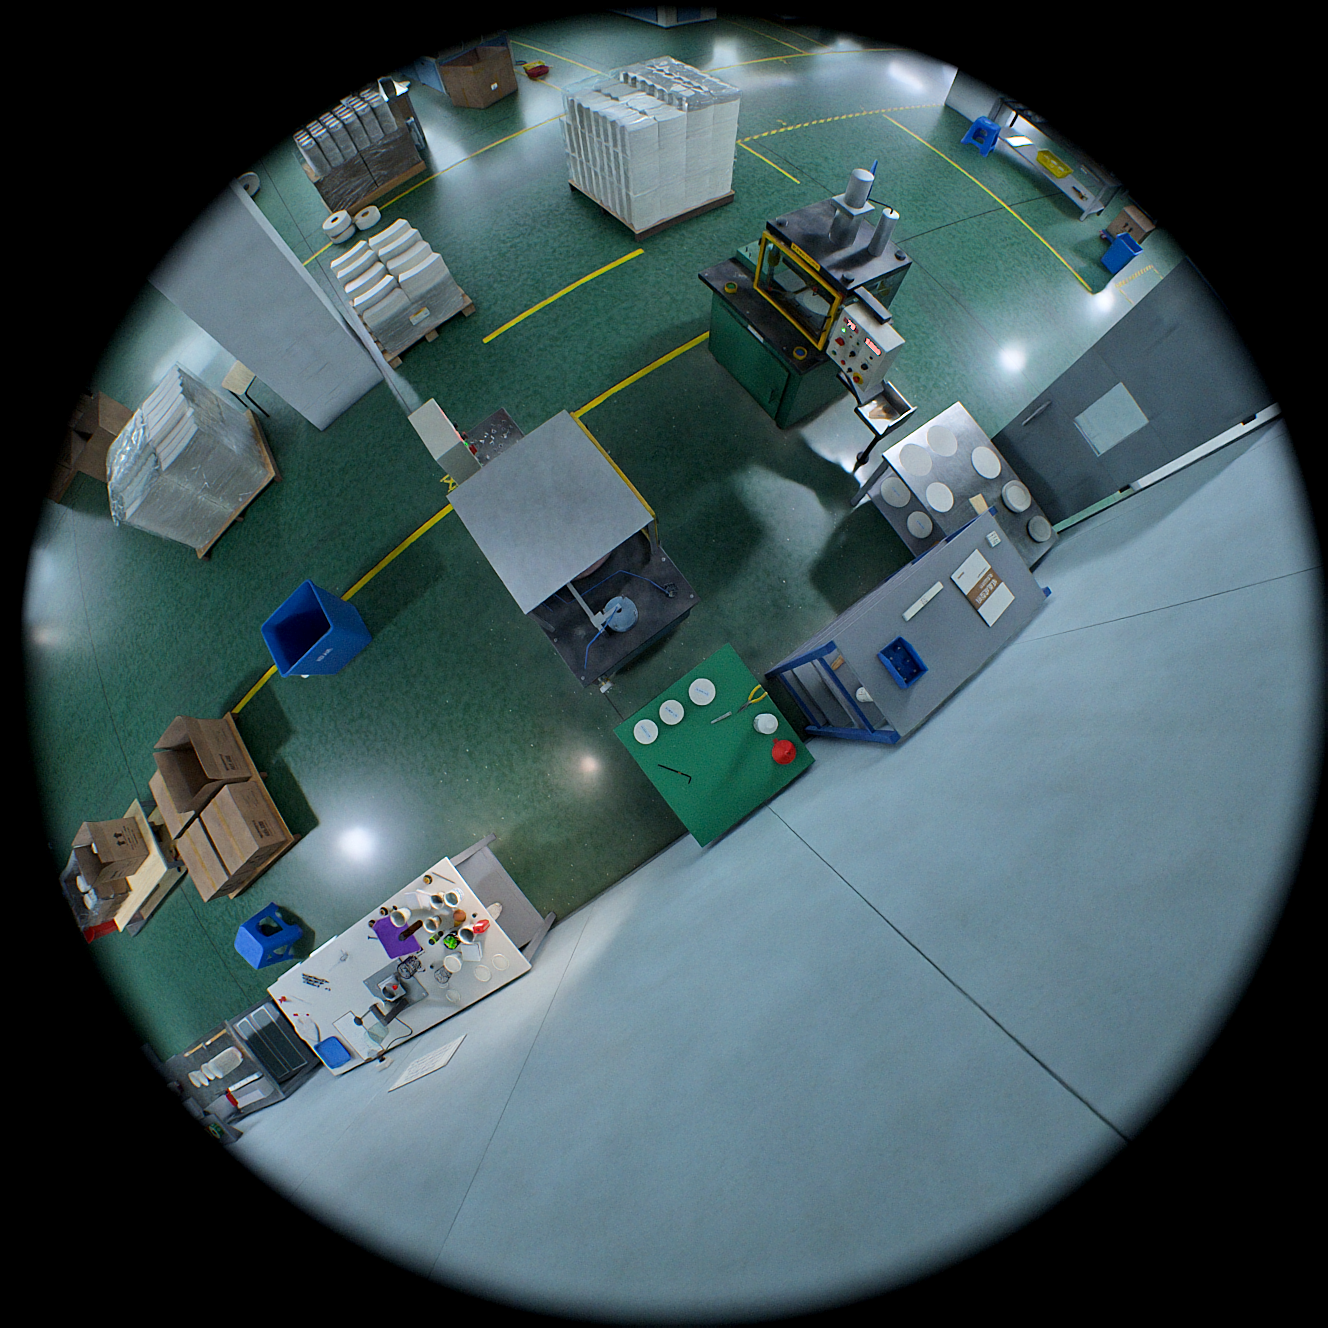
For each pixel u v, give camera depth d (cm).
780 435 373.7
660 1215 59.7
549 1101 118.4
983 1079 52.5
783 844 206.6
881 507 339.1
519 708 359.2
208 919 343.9
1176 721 81.2
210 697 359.0
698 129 290.1
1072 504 288.8
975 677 213.4
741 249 287.3
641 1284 44.5
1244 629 77.3
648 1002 148.9
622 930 239.0
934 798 147.5
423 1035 258.3
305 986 260.8
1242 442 140.8
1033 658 178.2
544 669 361.2
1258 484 107.8
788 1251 41.9
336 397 356.4
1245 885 40.5
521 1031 184.7
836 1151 56.7
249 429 363.9
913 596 213.1
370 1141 136.9
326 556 367.3
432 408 227.7
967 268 390.0
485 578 365.7
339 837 351.7
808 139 404.1
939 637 211.9
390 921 265.1
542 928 315.9
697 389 376.3
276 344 269.2
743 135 403.5
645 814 354.4
